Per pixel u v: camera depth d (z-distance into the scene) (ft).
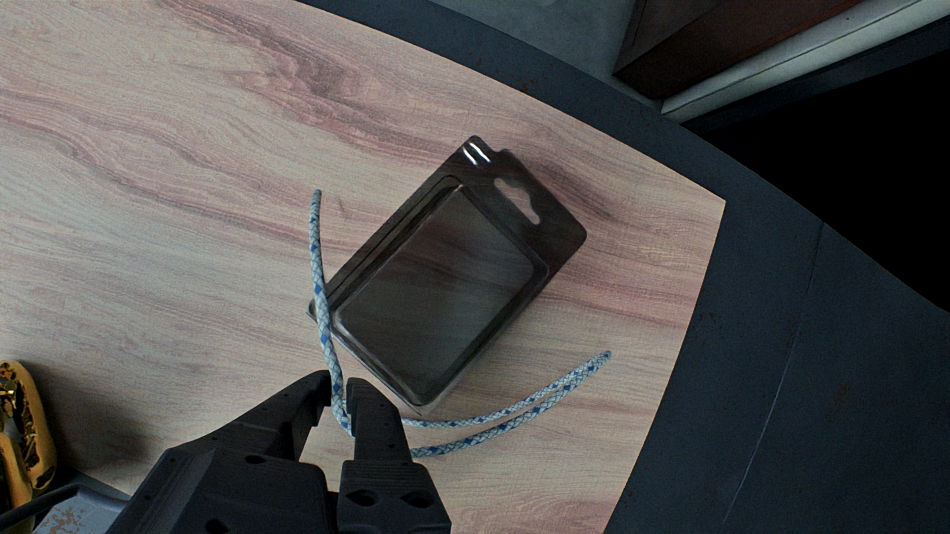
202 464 0.292
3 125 0.712
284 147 0.832
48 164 0.733
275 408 0.432
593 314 0.946
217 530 0.244
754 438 1.049
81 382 0.749
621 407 0.961
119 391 0.767
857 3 1.692
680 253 0.986
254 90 0.819
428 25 0.891
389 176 0.870
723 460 1.030
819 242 1.092
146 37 0.770
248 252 0.821
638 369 0.967
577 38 3.199
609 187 0.953
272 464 0.301
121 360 0.769
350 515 0.267
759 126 2.741
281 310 0.833
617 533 0.976
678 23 2.437
